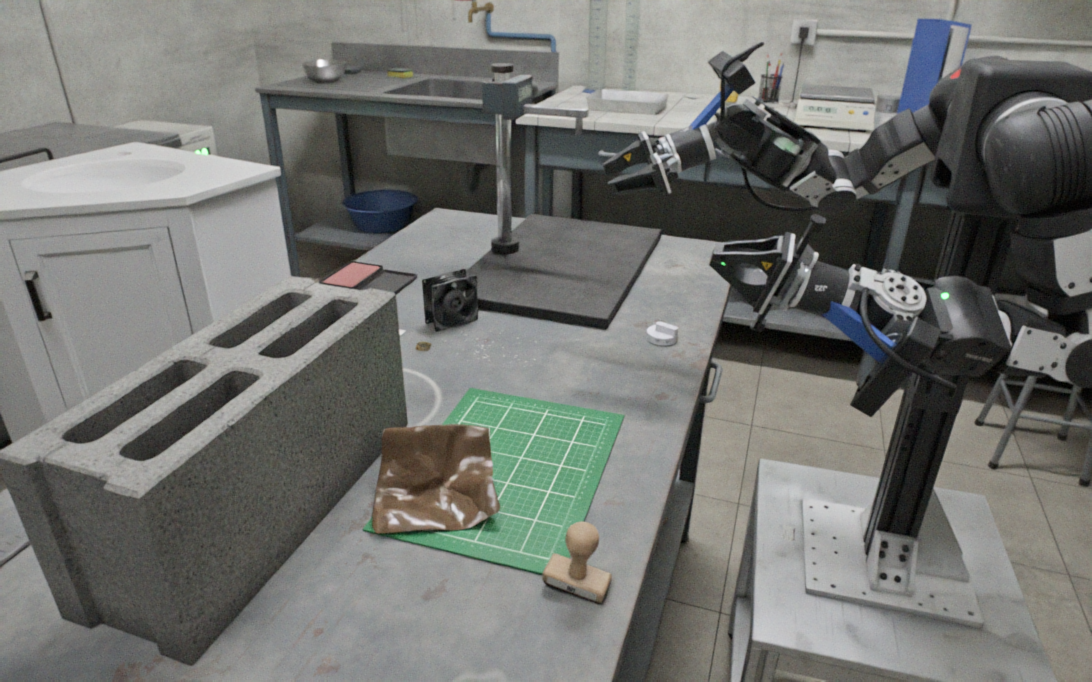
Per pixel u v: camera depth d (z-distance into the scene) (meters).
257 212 1.733
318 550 0.753
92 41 2.720
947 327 0.765
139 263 1.581
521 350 1.136
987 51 2.565
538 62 3.092
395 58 3.295
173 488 0.574
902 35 2.611
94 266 1.558
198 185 1.605
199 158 1.815
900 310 0.754
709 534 1.911
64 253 1.525
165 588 0.585
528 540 0.765
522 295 1.268
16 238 1.482
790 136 1.005
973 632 1.062
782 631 1.063
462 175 3.087
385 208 3.482
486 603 0.694
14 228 1.473
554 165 2.583
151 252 1.574
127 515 0.557
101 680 0.615
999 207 0.846
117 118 2.874
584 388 1.038
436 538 0.766
